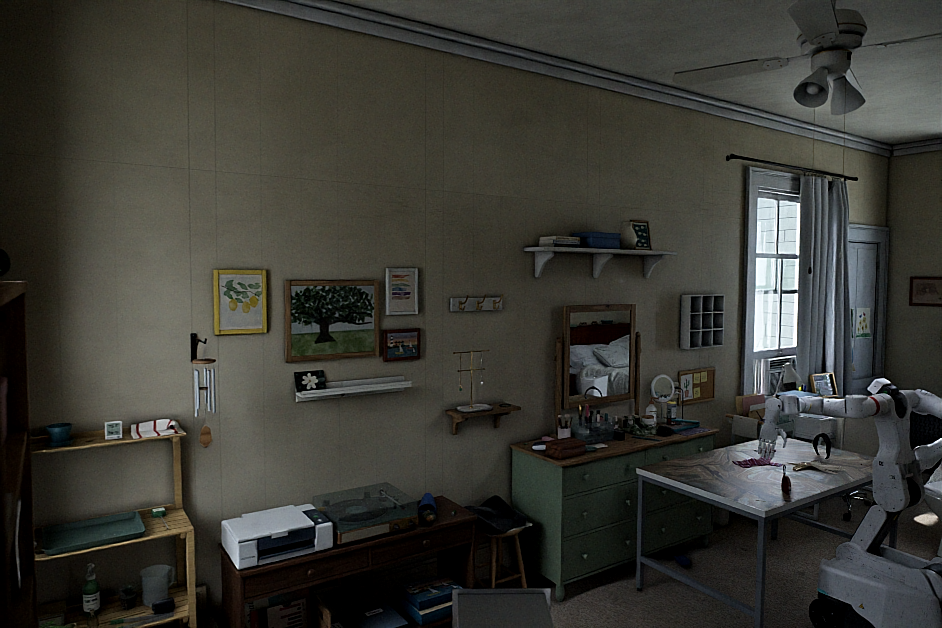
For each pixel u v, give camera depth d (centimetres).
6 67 243.6
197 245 285.5
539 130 390.8
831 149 582.0
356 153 325.5
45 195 252.8
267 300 304.0
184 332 284.2
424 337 352.8
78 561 265.0
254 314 299.6
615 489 374.6
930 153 613.8
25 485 147.0
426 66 345.4
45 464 257.0
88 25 258.0
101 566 269.9
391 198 337.6
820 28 229.0
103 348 266.7
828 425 478.2
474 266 369.0
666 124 454.9
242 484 301.5
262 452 306.0
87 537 248.8
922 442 592.5
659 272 458.0
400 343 343.1
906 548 426.7
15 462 121.6
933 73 412.5
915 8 312.8
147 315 275.5
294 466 315.2
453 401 365.4
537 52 381.4
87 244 261.7
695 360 485.6
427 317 353.2
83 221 260.5
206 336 289.4
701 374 488.6
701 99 467.7
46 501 257.7
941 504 406.4
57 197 255.1
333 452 326.2
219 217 290.1
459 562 334.8
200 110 283.4
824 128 564.3
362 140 327.0
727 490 328.5
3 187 245.0
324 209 317.5
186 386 285.7
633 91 431.6
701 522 422.2
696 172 475.8
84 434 260.6
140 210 272.0
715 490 328.5
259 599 288.2
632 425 416.6
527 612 262.6
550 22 336.6
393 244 339.6
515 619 257.6
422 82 344.5
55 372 257.5
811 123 552.4
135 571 277.3
